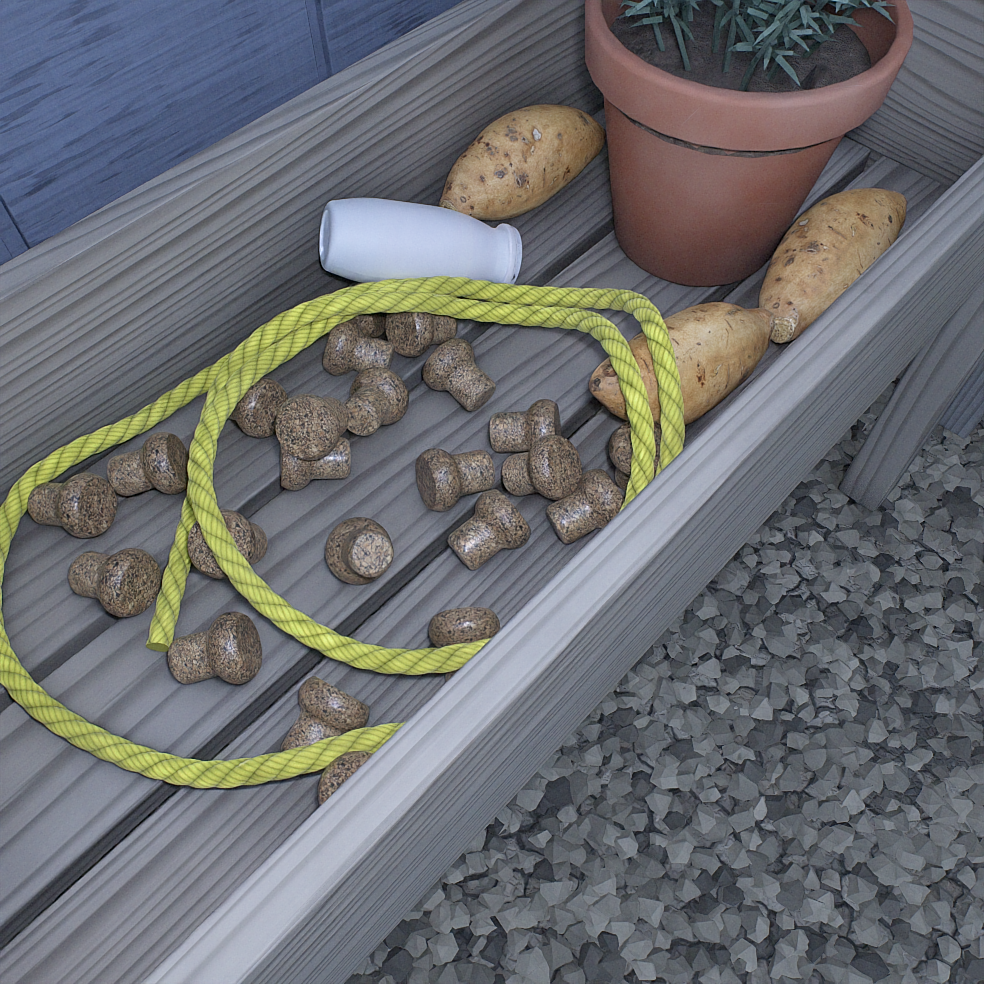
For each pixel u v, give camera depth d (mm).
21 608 400
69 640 393
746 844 640
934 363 640
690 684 703
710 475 309
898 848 637
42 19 392
